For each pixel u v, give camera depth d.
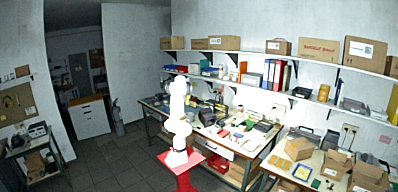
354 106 0.927
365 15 0.804
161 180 2.078
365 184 0.650
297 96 1.273
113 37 2.795
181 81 1.359
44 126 1.584
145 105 2.319
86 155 2.451
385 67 0.751
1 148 1.080
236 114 1.965
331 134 1.163
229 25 1.820
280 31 1.428
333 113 1.262
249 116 1.854
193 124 1.740
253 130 1.488
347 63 0.895
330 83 1.223
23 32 1.253
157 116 2.192
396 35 0.649
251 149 1.290
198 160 1.451
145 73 3.550
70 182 1.815
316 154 1.211
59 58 4.058
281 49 1.271
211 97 2.379
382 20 0.704
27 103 1.515
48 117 1.810
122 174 2.130
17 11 1.082
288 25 1.349
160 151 2.704
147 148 2.772
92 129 3.011
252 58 1.750
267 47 1.356
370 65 0.765
